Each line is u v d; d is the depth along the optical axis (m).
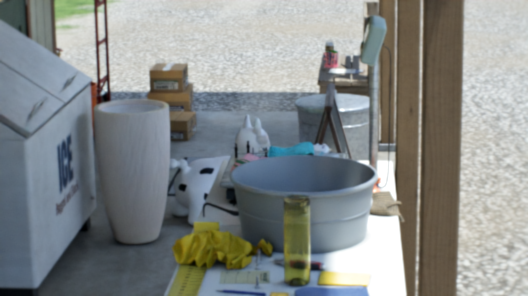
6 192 5.068
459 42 2.711
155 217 6.025
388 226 3.857
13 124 5.006
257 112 9.094
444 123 2.758
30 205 5.080
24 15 7.654
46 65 5.933
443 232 2.821
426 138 2.770
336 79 7.917
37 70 5.782
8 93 5.264
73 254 5.921
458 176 2.786
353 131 6.275
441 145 2.771
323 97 6.418
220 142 8.173
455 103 2.745
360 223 3.658
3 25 6.099
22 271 5.149
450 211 2.807
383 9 7.649
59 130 5.555
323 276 3.396
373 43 4.017
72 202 5.817
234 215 3.891
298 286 3.334
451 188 2.794
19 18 7.541
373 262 3.518
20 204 5.076
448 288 2.853
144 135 5.849
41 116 5.254
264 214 3.594
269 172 3.929
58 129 5.536
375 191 4.122
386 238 3.735
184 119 8.241
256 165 3.897
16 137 5.006
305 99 6.428
